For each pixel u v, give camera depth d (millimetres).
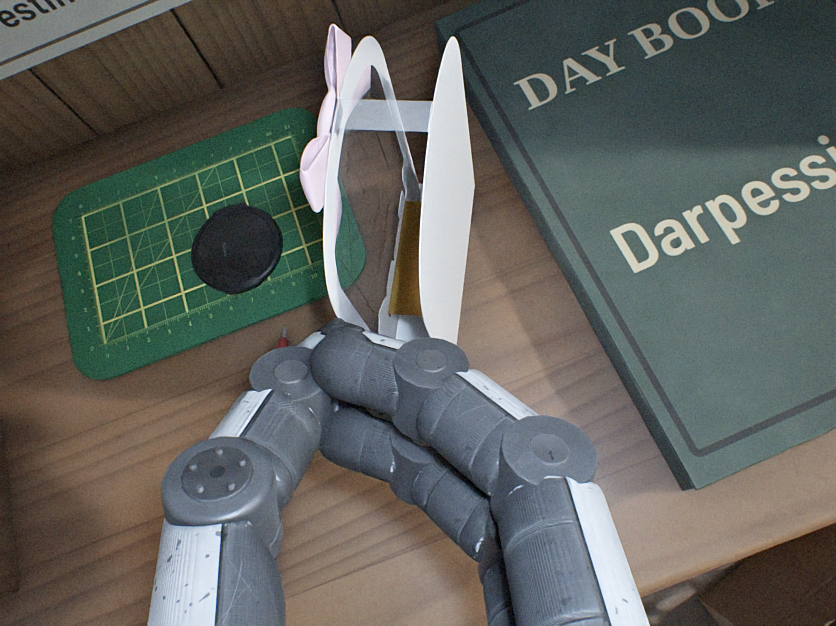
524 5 386
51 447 358
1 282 398
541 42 375
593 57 367
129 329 373
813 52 349
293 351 198
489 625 164
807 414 289
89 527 340
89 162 420
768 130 338
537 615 126
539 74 368
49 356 377
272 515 163
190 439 349
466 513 178
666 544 301
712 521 302
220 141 408
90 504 344
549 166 348
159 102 417
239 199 392
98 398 364
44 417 364
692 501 306
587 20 376
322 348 184
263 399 181
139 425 355
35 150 417
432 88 404
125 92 401
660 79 356
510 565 140
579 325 341
